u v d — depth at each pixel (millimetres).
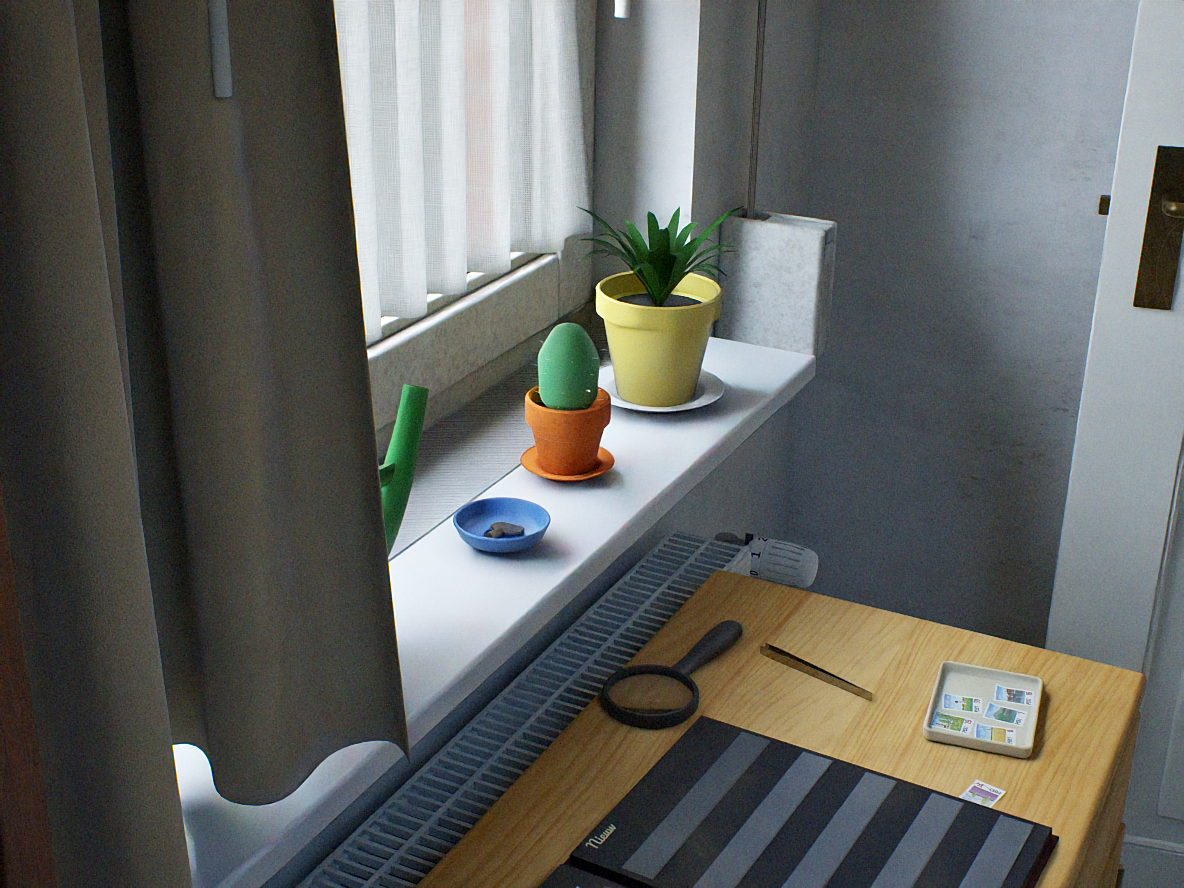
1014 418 2172
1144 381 1836
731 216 1913
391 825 1359
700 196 1853
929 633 1547
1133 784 2042
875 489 2303
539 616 1325
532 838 1250
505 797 1298
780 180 2082
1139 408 1849
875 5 2065
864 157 2141
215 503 941
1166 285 1785
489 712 1520
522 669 1673
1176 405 1836
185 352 903
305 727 1049
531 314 1756
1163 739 2007
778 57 1990
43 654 824
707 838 1233
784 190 2103
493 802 1397
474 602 1321
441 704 1201
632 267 1664
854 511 2330
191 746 1128
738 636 1517
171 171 857
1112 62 1959
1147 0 1687
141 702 810
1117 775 1395
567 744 1367
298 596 1022
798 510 2372
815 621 1564
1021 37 1997
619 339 1667
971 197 2095
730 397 1740
